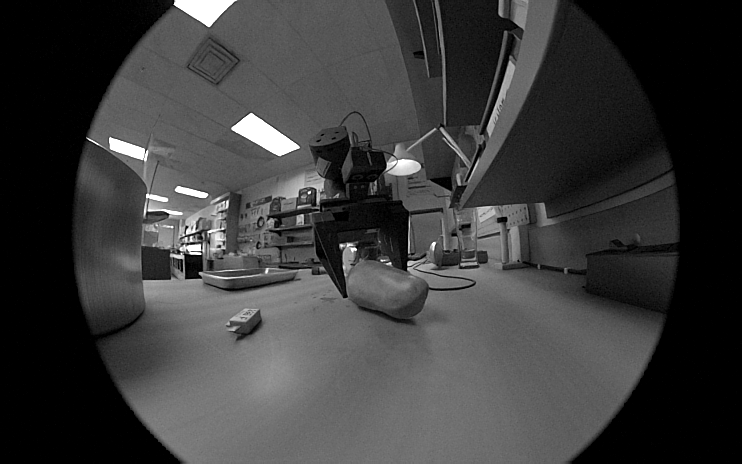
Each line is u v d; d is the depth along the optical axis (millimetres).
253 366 62
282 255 3467
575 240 157
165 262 1064
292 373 64
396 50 1167
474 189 208
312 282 350
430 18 179
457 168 1153
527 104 58
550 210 242
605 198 97
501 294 168
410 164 803
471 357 71
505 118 85
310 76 1415
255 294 218
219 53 681
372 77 1534
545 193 203
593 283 78
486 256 490
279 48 949
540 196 221
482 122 140
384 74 1493
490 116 126
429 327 120
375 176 206
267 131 2226
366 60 1292
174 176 2488
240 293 212
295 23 722
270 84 1379
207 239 4946
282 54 1032
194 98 1043
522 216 353
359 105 1995
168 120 1065
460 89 224
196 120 1406
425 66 470
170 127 1205
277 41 860
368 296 147
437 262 485
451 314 140
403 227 237
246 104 1554
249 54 882
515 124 77
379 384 61
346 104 1955
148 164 1567
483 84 201
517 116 71
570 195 176
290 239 3269
